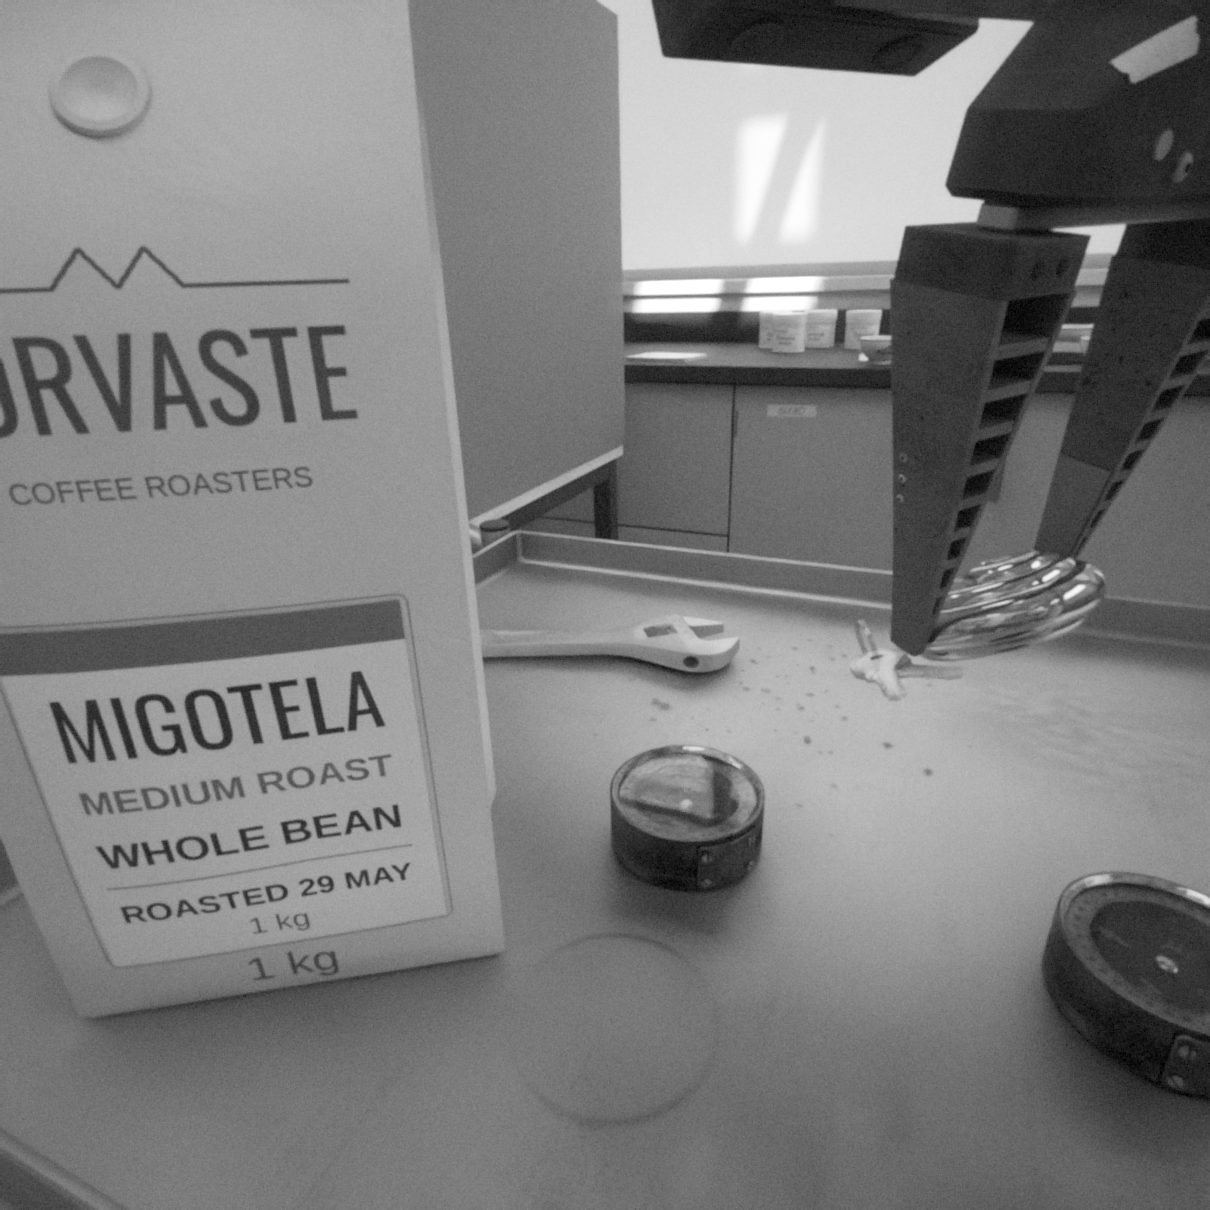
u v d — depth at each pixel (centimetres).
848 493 157.4
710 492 169.3
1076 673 43.2
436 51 87.5
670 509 174.7
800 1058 22.5
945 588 23.3
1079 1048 22.5
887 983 24.7
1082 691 41.3
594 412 138.5
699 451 166.8
